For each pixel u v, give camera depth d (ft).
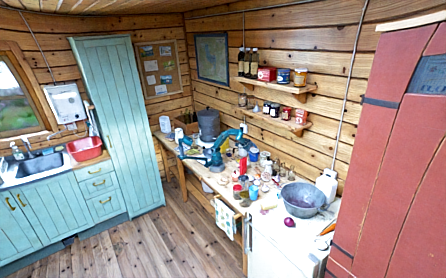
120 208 8.720
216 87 8.908
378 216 3.095
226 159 7.736
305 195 5.431
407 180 2.694
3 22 7.000
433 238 2.725
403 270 3.096
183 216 9.270
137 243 8.245
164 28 9.153
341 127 5.153
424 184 2.591
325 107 5.333
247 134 8.225
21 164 7.835
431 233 2.718
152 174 8.948
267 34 6.105
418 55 2.333
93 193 7.954
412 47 2.349
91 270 7.427
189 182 10.028
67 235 7.979
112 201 8.448
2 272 7.625
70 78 8.067
